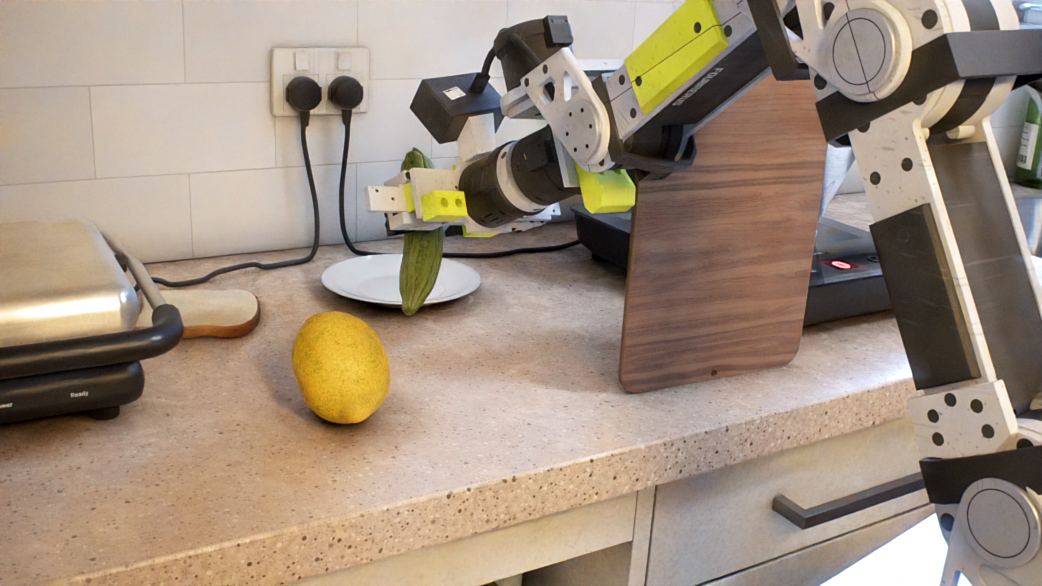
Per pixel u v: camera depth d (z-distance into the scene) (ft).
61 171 3.470
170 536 2.041
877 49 1.551
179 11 3.519
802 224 2.964
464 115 2.667
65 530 2.034
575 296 3.637
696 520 2.840
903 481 3.118
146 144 3.593
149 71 3.526
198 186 3.732
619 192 2.420
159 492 2.200
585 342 3.211
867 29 1.562
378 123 4.029
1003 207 1.628
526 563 2.553
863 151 1.638
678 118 2.177
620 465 2.539
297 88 3.713
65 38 3.355
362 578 2.304
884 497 3.063
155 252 3.720
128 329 2.439
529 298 3.588
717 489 2.848
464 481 2.329
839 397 2.925
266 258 3.863
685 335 2.875
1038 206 5.761
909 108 1.554
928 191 1.543
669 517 2.778
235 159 3.775
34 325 2.307
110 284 2.418
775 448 2.835
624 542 2.768
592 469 2.493
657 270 2.758
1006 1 1.598
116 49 3.448
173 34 3.531
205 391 2.707
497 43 2.550
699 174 2.730
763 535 3.019
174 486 2.229
